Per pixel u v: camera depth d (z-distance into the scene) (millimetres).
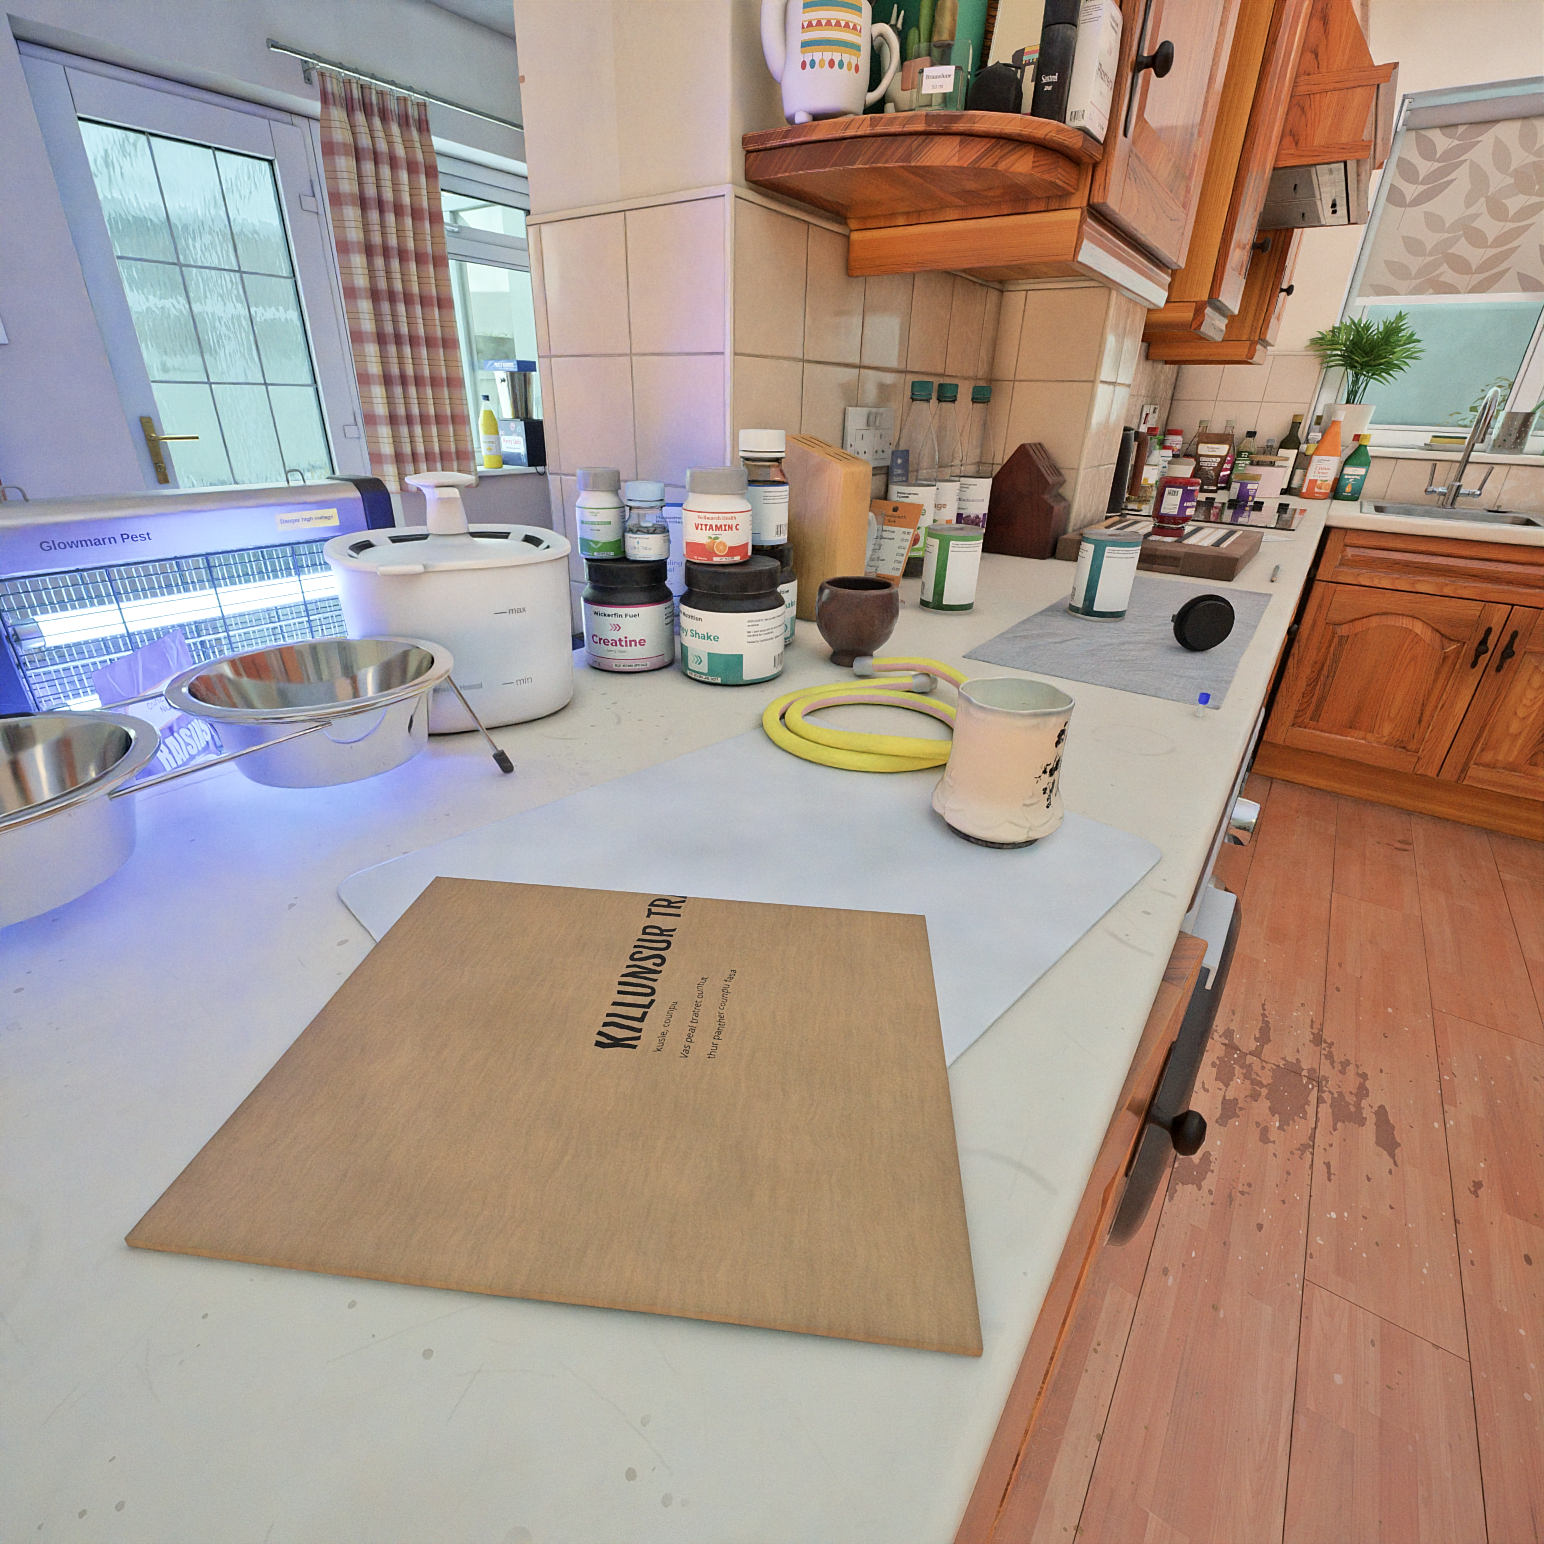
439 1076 314
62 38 2093
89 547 619
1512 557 2142
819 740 603
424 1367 224
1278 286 2216
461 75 2893
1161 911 439
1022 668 840
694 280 888
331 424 3009
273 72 2433
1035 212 891
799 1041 335
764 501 800
